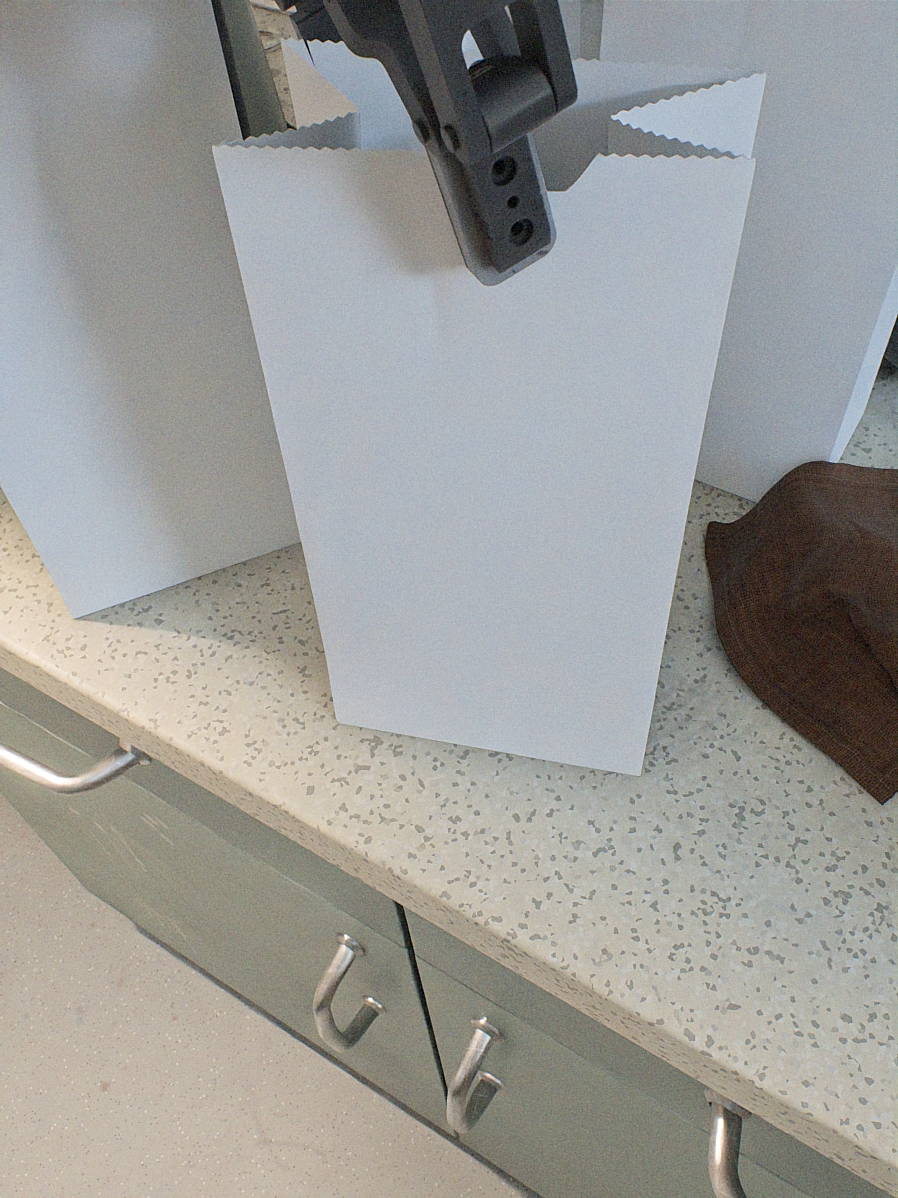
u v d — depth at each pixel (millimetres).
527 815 408
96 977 1285
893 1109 340
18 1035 1249
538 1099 664
